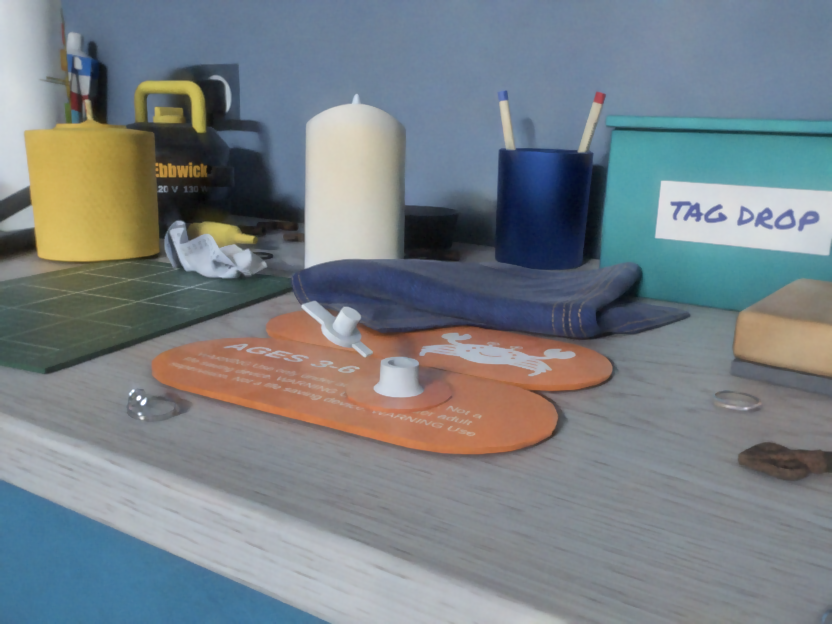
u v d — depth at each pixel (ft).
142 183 2.082
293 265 2.132
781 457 0.932
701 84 2.216
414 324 1.451
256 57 3.031
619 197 1.855
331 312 1.558
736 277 1.752
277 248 2.397
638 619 0.647
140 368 1.233
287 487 0.854
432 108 2.674
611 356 1.387
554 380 1.194
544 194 2.138
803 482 0.913
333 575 0.757
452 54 2.598
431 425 0.998
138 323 1.455
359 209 1.819
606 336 1.519
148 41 3.317
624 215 1.857
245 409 1.076
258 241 2.517
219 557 0.841
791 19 2.073
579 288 1.687
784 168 1.661
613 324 1.504
